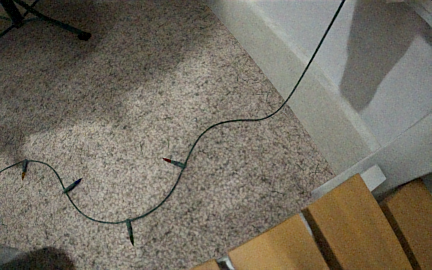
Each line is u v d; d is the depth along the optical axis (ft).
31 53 1.437
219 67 1.416
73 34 1.532
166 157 1.133
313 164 1.164
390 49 0.642
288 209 1.054
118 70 1.369
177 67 1.398
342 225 0.492
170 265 0.913
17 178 1.010
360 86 0.841
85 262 0.877
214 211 1.033
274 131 1.236
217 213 1.029
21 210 0.939
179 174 1.087
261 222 1.021
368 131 0.886
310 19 0.926
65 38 1.511
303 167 1.153
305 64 1.037
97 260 0.888
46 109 1.215
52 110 1.214
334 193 0.527
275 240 0.474
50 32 1.551
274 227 0.487
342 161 1.058
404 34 0.567
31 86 1.290
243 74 1.402
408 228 0.490
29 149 1.092
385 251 0.464
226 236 0.986
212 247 0.960
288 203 1.067
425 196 0.532
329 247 0.475
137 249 0.931
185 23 1.606
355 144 0.933
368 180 0.602
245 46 1.483
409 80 0.622
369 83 0.792
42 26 1.592
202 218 1.015
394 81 0.681
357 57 0.793
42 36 1.529
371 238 0.479
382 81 0.731
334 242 0.474
